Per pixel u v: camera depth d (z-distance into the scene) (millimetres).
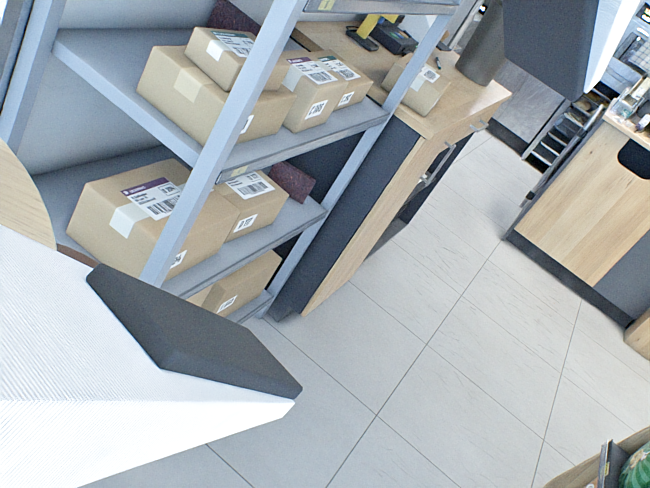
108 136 1731
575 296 4188
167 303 62
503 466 2531
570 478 2166
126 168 1792
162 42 1548
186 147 1249
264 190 1848
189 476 1809
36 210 632
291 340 2450
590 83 80
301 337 2493
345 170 2130
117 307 54
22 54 1297
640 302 4060
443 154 3283
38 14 1253
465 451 2482
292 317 2557
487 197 4776
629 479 1855
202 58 1273
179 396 50
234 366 62
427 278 3368
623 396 3477
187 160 1257
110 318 53
